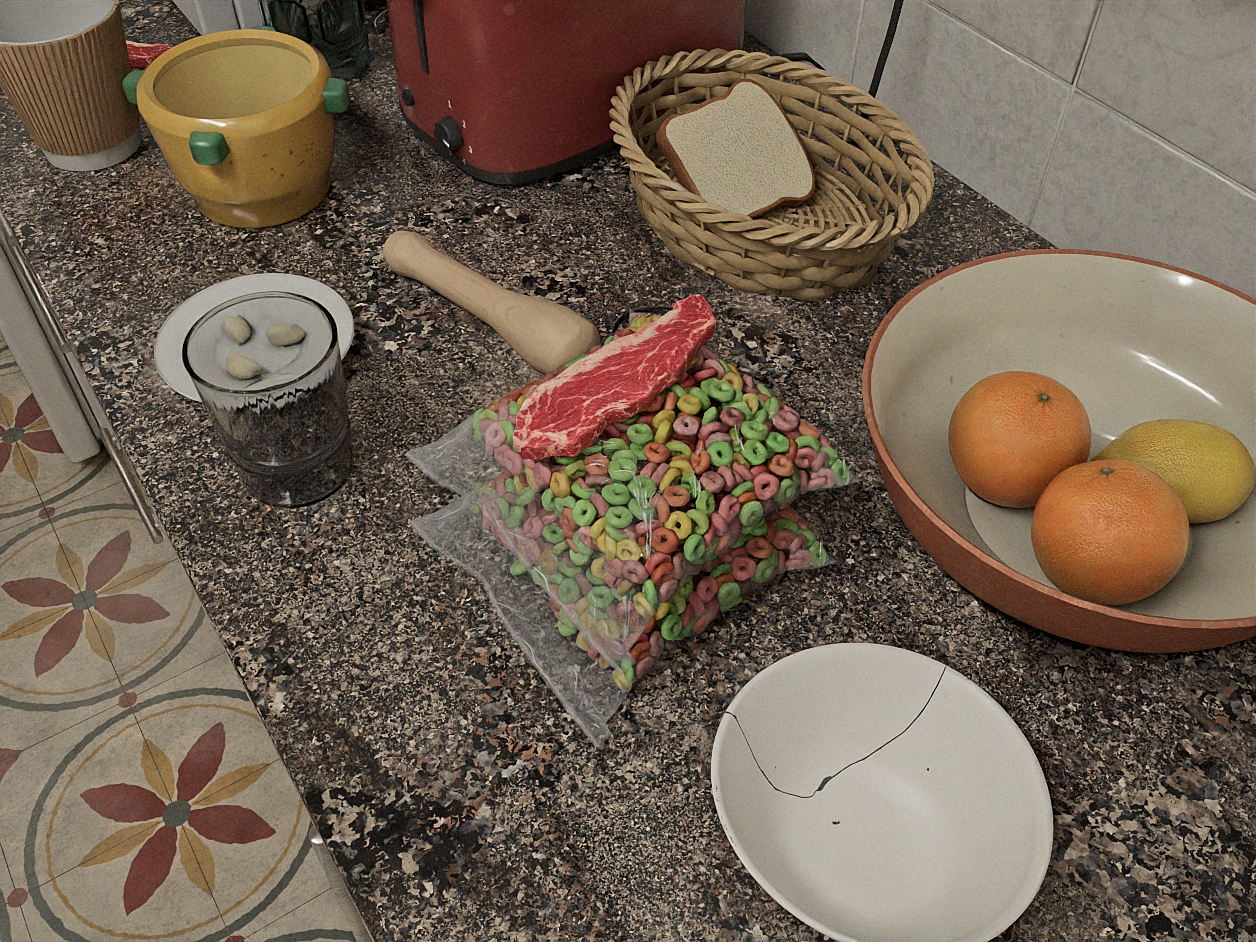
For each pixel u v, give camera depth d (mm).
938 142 902
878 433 592
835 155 874
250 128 763
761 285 788
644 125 872
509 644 608
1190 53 695
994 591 562
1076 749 571
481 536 655
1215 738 576
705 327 603
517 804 549
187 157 781
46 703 1610
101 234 833
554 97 829
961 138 880
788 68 863
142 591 1736
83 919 1415
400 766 562
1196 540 649
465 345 759
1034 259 692
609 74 848
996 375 646
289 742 570
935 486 659
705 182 819
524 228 842
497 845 536
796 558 615
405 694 588
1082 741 574
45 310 1116
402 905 517
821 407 725
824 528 661
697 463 559
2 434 1944
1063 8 756
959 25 836
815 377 742
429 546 650
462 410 720
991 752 510
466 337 764
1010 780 500
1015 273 695
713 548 555
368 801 550
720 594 593
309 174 820
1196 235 743
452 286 760
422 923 512
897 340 661
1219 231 728
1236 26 664
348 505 669
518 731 575
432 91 853
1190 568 634
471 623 617
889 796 541
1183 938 511
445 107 849
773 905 519
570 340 706
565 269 812
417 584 633
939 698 525
